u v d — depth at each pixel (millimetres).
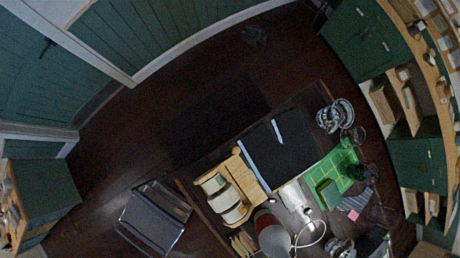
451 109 592
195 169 541
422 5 461
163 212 864
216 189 439
